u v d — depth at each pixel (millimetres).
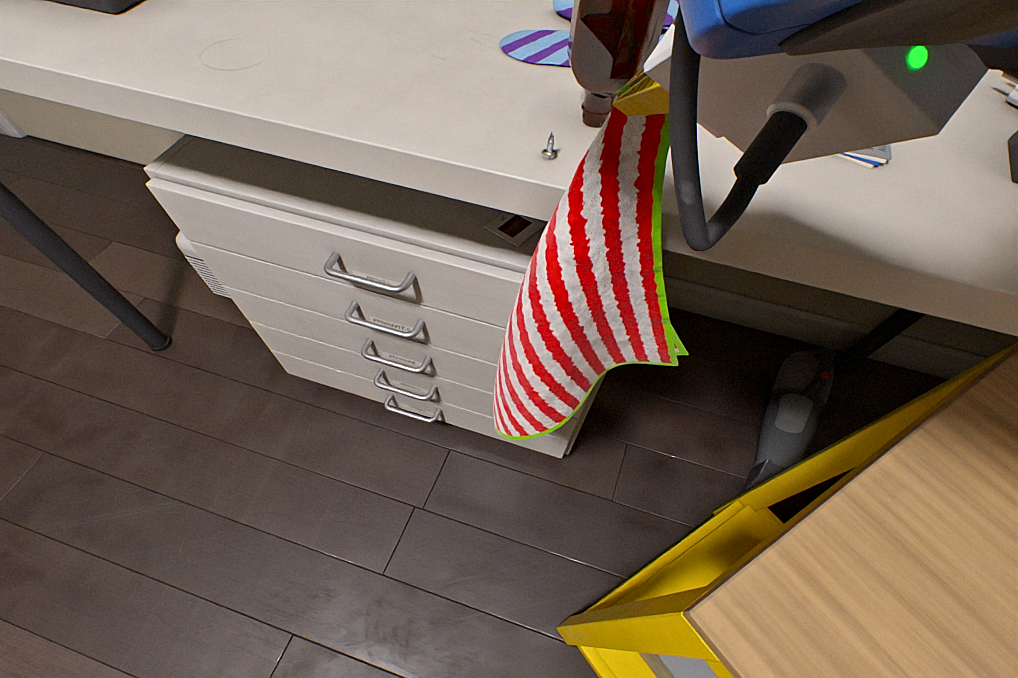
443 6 511
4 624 866
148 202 1443
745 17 52
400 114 407
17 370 1135
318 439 1066
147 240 1362
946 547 326
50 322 1208
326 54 454
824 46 63
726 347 1226
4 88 470
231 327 1215
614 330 428
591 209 303
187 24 476
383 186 624
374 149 389
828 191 370
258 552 941
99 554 931
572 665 857
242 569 924
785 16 51
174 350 1175
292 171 635
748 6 51
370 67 444
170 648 854
